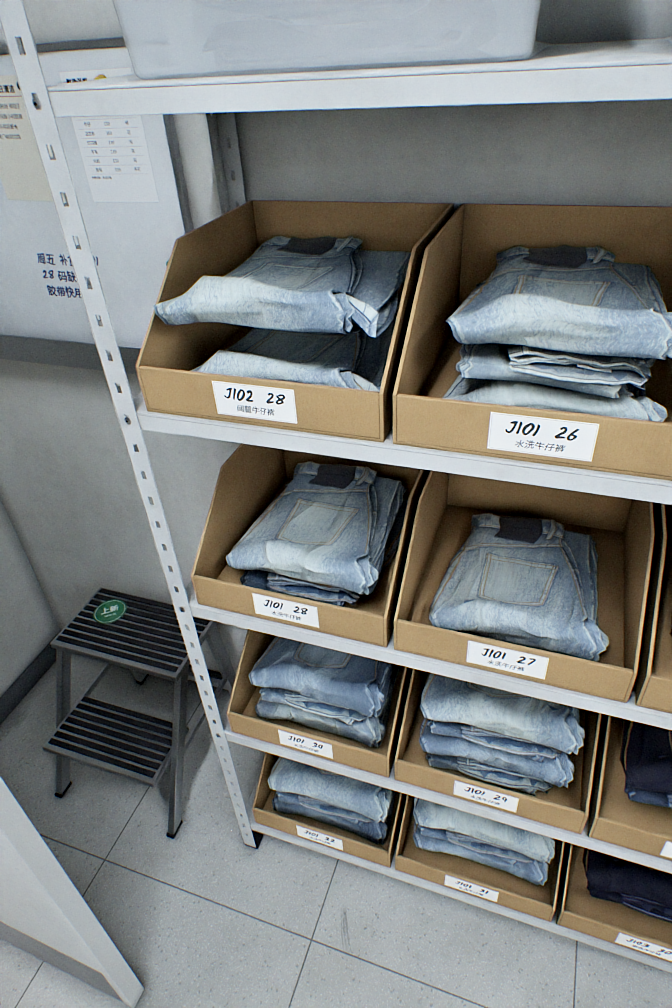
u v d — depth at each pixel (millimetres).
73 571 2052
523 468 774
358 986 1465
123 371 893
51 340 1406
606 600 1117
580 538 1213
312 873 1666
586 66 532
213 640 1800
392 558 1237
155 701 2127
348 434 839
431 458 809
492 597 1088
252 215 1130
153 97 665
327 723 1356
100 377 1523
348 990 1460
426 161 1018
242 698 1428
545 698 998
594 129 921
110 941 1303
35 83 695
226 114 1059
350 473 1290
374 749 1353
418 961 1497
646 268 903
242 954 1528
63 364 1436
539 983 1450
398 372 788
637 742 1190
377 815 1500
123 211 1235
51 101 704
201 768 1923
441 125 982
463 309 825
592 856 1410
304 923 1574
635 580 1027
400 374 787
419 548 1117
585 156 944
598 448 733
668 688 910
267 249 1045
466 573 1154
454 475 1314
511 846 1389
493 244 1030
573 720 1142
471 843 1442
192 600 1182
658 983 1437
